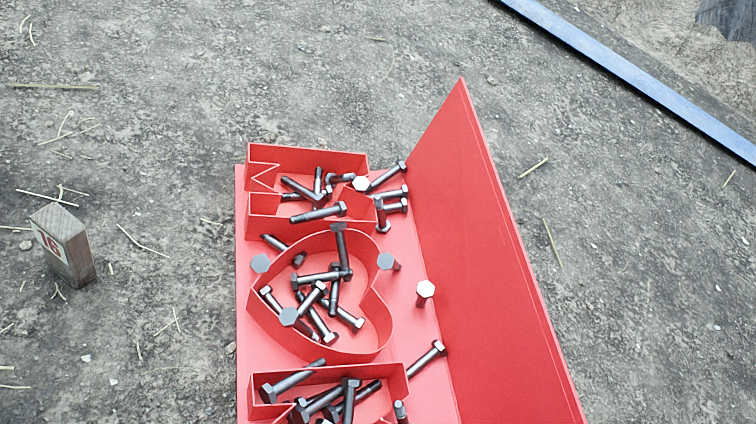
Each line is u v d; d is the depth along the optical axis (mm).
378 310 628
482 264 581
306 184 748
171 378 553
